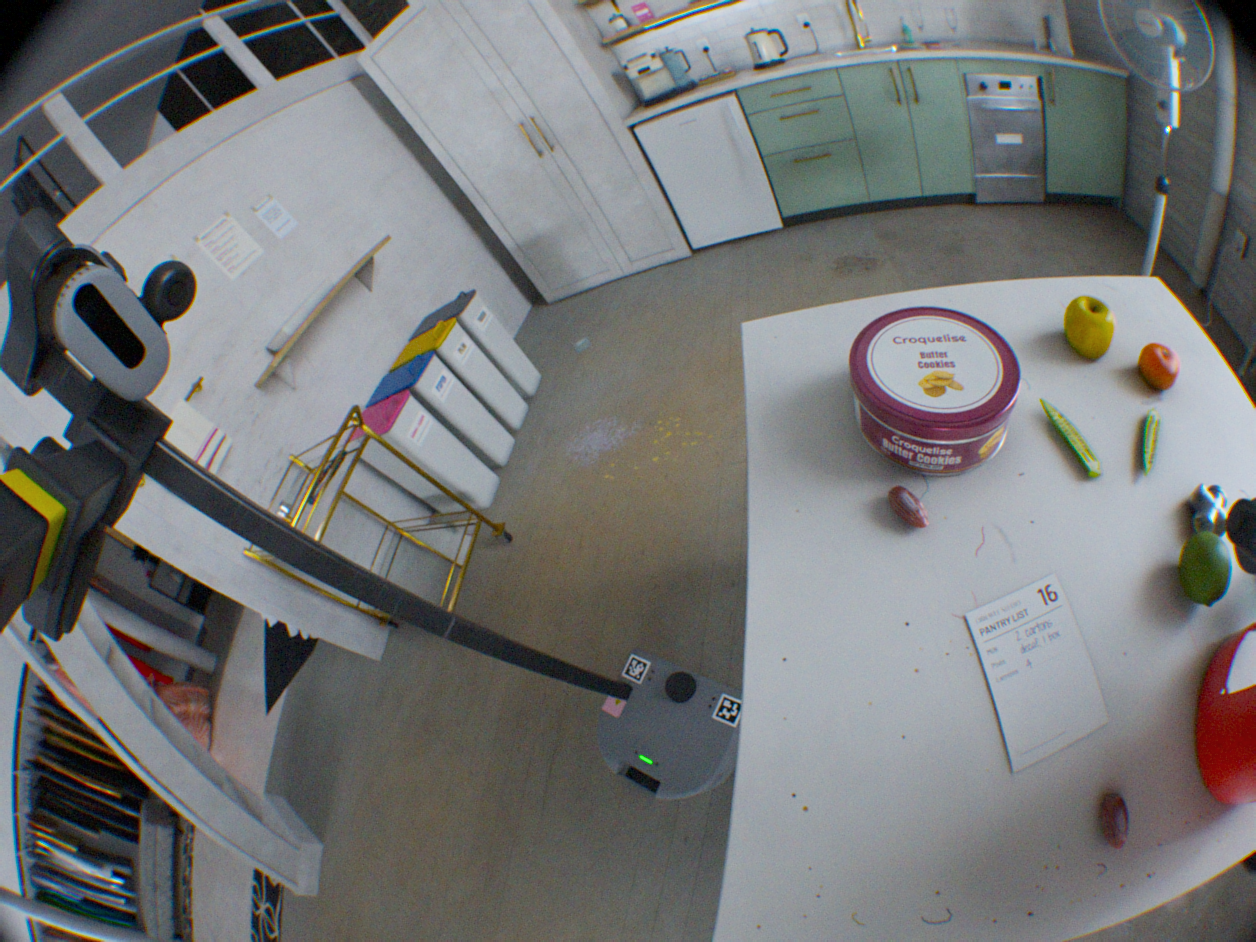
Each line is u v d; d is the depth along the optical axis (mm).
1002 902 164
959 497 361
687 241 2276
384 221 1792
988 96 973
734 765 925
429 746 1382
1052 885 146
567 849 994
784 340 577
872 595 362
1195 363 227
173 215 800
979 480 357
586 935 822
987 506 342
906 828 245
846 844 261
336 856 1265
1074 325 322
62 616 128
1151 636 193
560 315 2618
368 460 1687
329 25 1169
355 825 1319
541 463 1894
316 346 1536
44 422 481
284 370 1337
